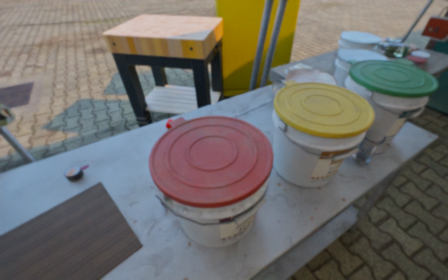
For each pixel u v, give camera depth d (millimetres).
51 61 3470
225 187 386
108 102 2554
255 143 469
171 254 528
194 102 2113
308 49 3846
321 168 598
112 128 2194
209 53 1685
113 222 585
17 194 657
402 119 709
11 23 5185
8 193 660
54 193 659
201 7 6467
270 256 524
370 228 1410
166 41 1501
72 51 3794
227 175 406
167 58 1604
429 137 847
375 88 657
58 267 504
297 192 660
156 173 410
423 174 1740
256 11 2069
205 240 508
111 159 764
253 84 1508
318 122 523
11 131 2160
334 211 612
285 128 560
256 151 450
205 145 467
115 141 834
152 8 6382
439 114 2356
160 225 583
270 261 517
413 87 651
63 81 2958
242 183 392
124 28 1649
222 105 1020
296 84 667
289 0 2046
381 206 1529
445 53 2150
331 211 612
